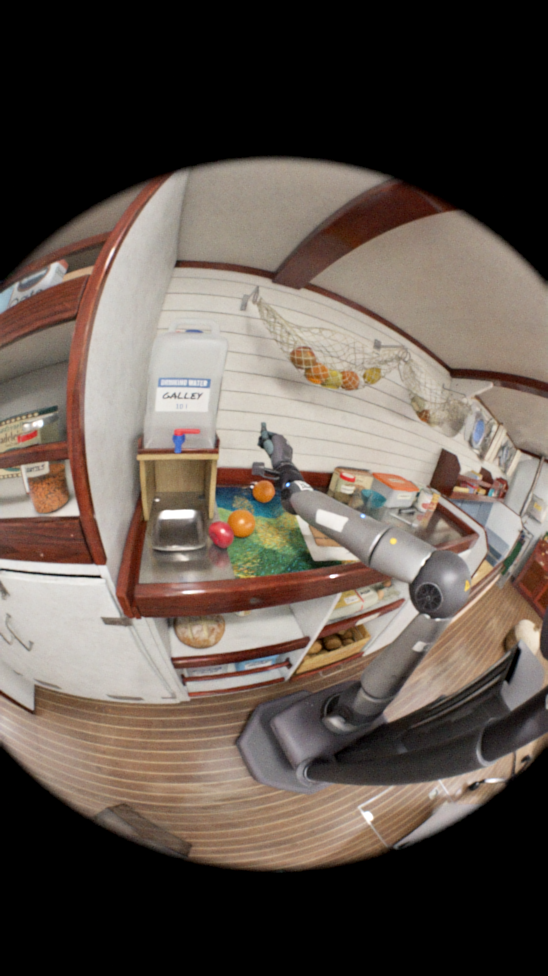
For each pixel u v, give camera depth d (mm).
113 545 392
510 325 265
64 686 500
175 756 553
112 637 409
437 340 714
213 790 428
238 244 341
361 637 1139
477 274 159
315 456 1017
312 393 855
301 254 356
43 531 252
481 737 53
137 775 371
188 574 499
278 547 647
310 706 451
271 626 836
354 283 509
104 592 340
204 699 885
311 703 459
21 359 194
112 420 350
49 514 327
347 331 733
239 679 979
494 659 1071
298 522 778
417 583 259
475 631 1394
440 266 227
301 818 306
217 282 497
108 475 364
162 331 549
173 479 783
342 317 691
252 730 627
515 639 1028
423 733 172
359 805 343
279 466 560
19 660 341
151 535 554
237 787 469
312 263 398
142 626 460
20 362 211
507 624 1410
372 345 792
